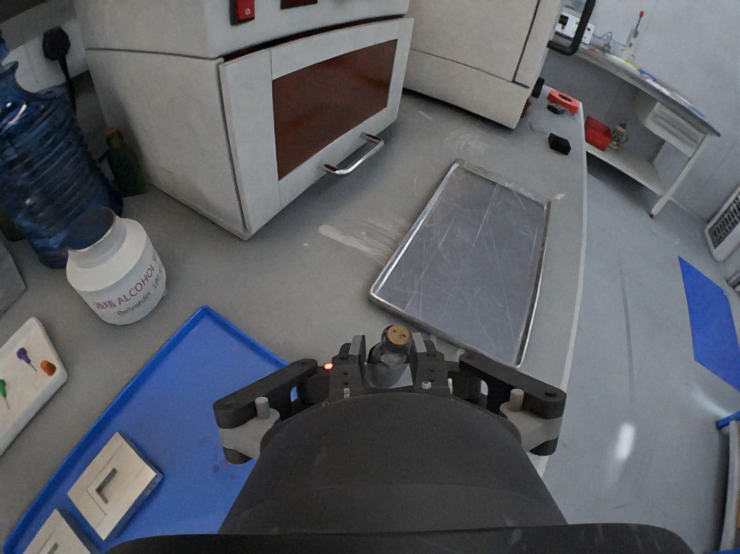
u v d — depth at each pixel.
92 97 0.376
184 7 0.139
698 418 0.948
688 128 1.325
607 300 1.334
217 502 0.156
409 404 0.063
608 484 0.815
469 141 0.444
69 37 0.247
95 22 0.183
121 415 0.177
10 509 0.110
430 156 0.403
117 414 0.176
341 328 0.243
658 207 1.796
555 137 0.480
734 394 1.012
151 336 0.219
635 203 1.958
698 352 1.174
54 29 0.224
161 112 0.221
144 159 0.294
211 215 0.289
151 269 0.219
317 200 0.328
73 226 0.181
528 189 0.365
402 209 0.332
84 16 0.184
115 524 0.124
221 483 0.164
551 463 0.877
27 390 0.167
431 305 0.261
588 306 1.300
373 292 0.261
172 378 0.200
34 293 0.222
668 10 1.258
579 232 0.347
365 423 0.057
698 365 1.127
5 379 0.166
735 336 1.260
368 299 0.261
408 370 0.227
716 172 1.732
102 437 0.164
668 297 1.398
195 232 0.287
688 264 1.614
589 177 2.052
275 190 0.271
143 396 0.188
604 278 1.422
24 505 0.117
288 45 0.192
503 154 0.434
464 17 0.384
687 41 1.310
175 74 0.183
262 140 0.225
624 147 2.136
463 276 0.283
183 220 0.296
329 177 0.354
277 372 0.142
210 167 0.236
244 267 0.268
